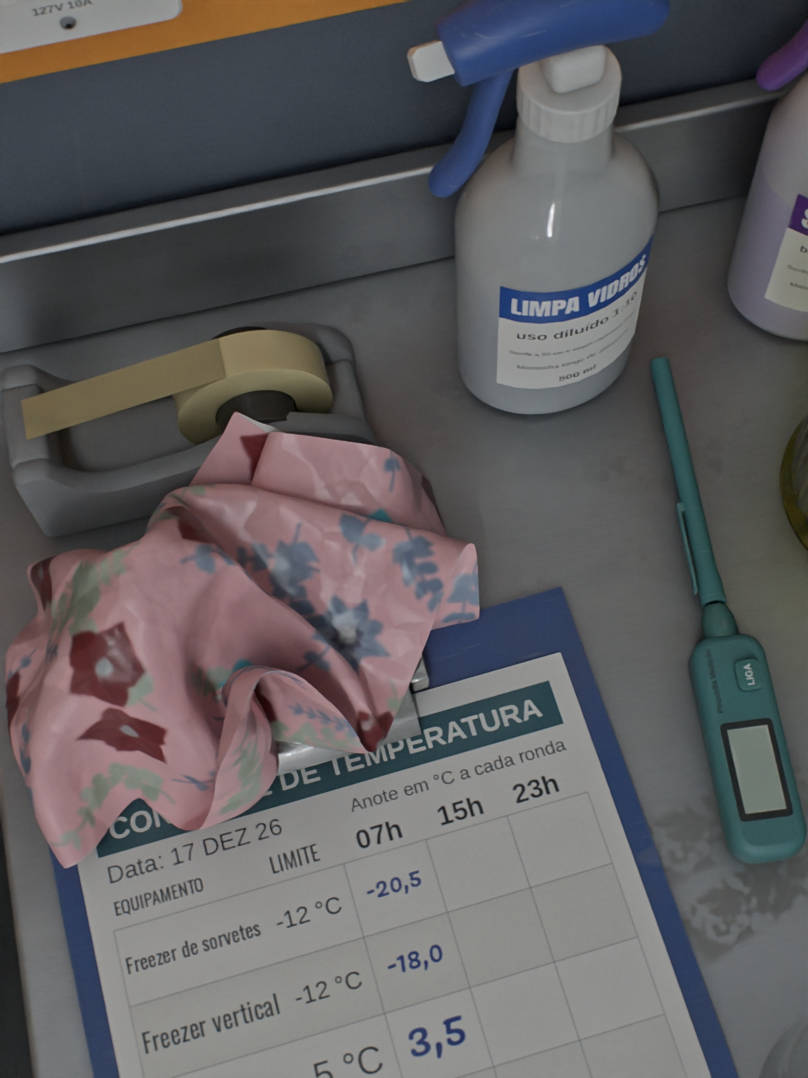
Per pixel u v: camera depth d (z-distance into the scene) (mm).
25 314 684
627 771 614
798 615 643
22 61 573
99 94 598
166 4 504
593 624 644
